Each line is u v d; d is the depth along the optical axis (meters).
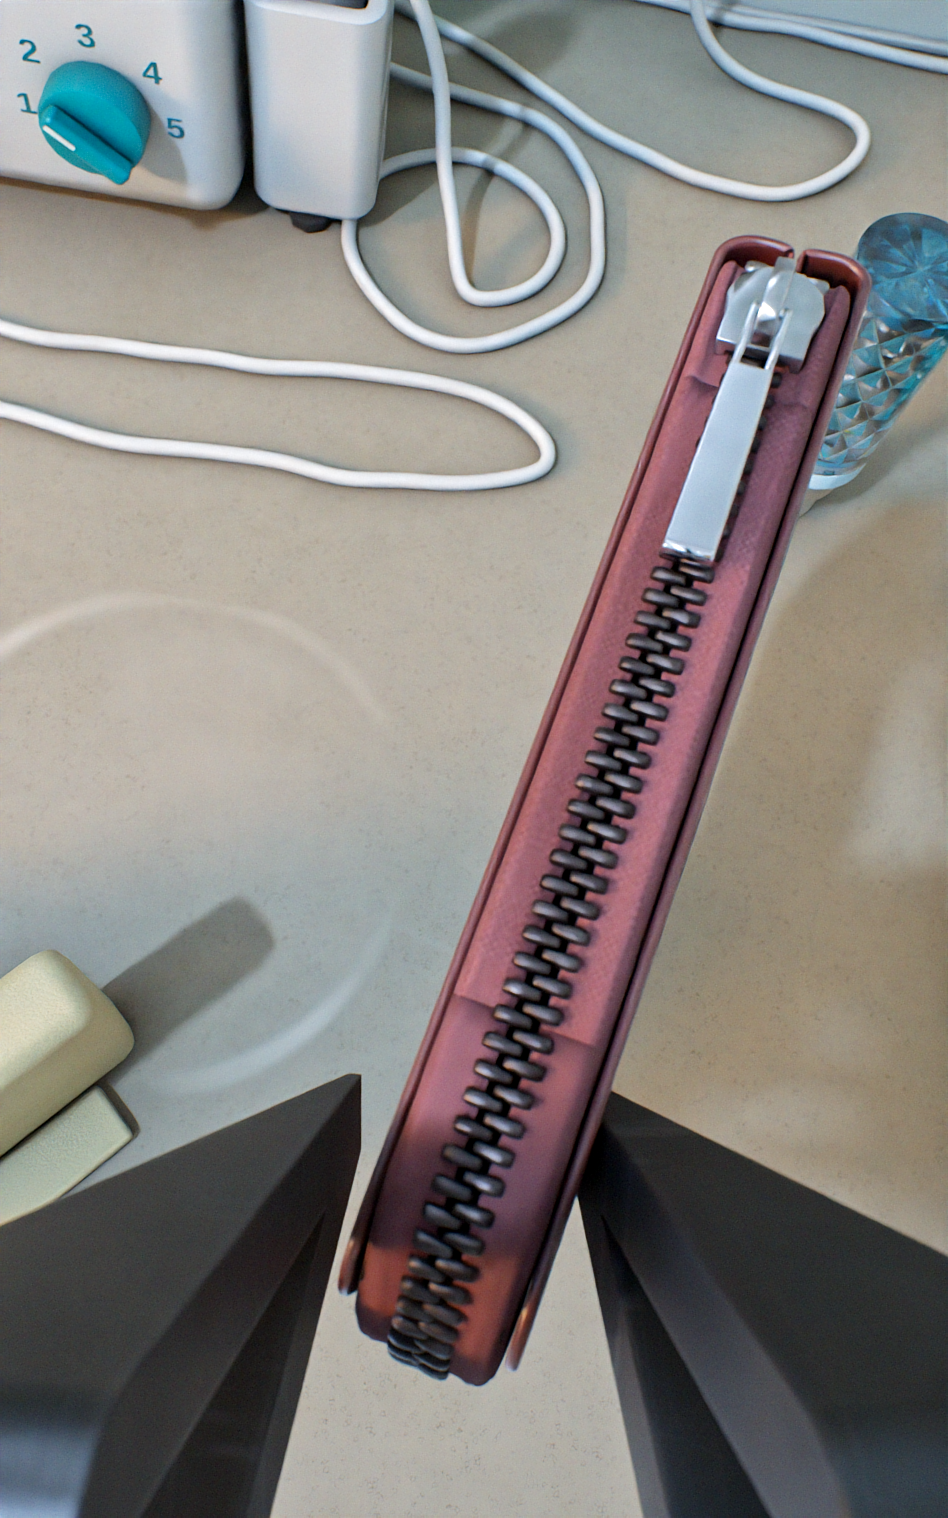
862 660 0.342
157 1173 0.101
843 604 0.348
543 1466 0.259
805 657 0.341
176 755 0.310
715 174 0.407
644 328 0.379
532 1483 0.257
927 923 0.315
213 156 0.346
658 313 0.382
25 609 0.320
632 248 0.390
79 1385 0.067
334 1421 0.258
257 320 0.364
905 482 0.367
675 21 0.432
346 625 0.329
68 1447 0.063
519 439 0.358
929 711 0.338
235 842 0.303
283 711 0.317
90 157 0.324
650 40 0.427
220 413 0.350
